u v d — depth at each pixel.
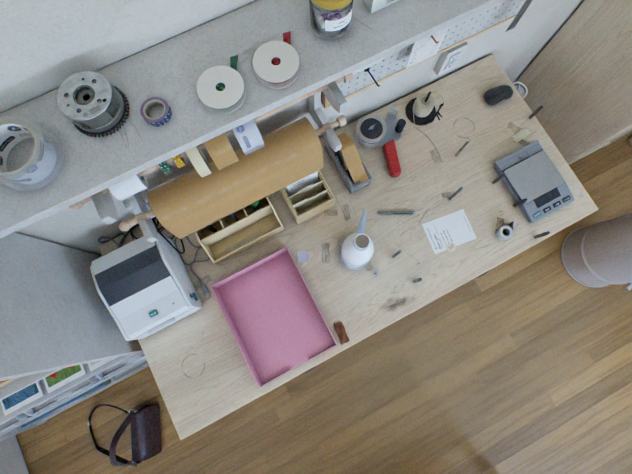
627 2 1.272
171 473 1.958
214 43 0.679
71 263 1.150
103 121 0.614
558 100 1.705
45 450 1.974
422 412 2.025
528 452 1.992
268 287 1.245
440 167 1.337
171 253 1.186
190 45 0.677
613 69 1.418
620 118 1.482
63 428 1.995
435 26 0.690
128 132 0.645
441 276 1.263
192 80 0.664
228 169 0.993
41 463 1.962
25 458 1.966
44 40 0.576
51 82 0.647
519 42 1.482
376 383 2.051
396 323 2.113
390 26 0.688
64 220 1.053
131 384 2.039
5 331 0.788
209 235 1.278
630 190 2.273
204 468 1.964
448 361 2.076
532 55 1.688
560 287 2.159
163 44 0.677
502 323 2.117
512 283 2.161
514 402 2.039
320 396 2.036
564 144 1.790
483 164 1.340
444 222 1.299
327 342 1.213
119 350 1.167
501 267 2.177
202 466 1.966
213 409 1.178
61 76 0.646
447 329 2.109
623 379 2.066
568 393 2.050
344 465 1.973
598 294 2.153
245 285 1.245
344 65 0.673
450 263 1.272
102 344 1.096
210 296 1.244
